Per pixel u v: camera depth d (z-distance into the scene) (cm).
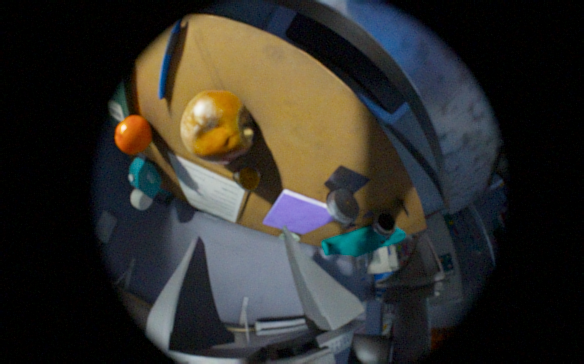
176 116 11.1
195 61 5.9
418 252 12.1
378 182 19.7
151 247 23.2
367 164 16.8
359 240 38.5
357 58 31.1
